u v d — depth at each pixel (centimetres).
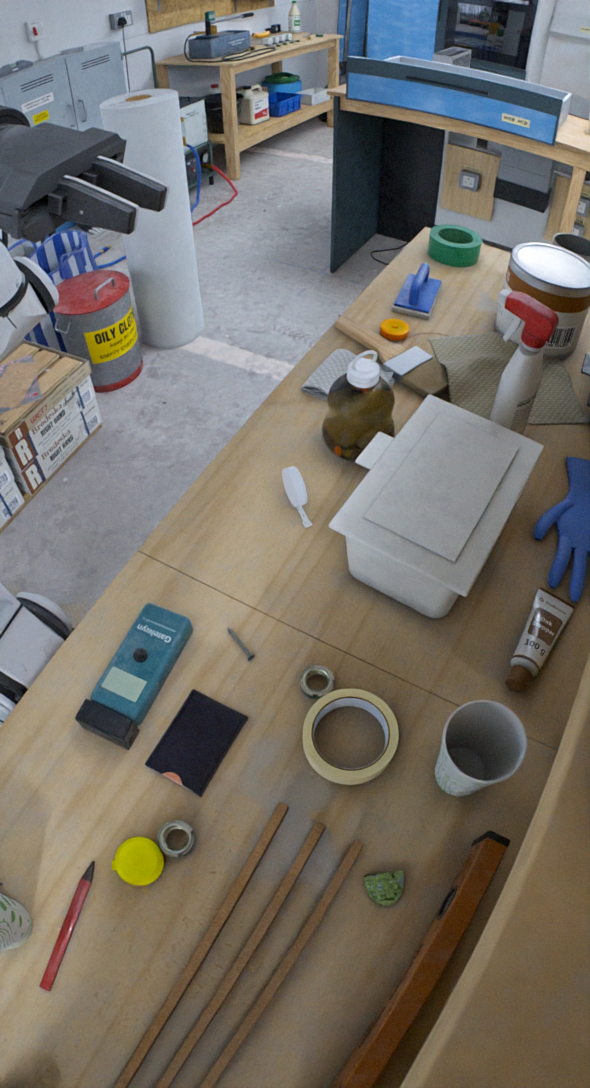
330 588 75.4
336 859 57.5
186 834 58.9
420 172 252.8
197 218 305.4
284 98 361.5
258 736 65.0
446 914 49.1
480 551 65.3
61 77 225.3
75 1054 45.1
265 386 221.9
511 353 101.5
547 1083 12.4
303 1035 47.2
